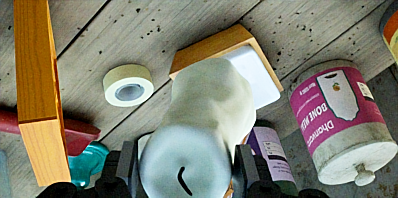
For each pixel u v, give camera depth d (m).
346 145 0.597
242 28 0.539
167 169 0.239
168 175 0.239
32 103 0.359
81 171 0.678
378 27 0.625
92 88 0.585
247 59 0.558
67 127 0.587
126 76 0.555
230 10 0.533
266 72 0.557
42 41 0.392
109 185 0.196
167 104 0.652
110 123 0.655
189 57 0.545
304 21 0.579
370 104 0.630
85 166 0.684
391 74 0.872
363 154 0.603
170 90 0.628
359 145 0.589
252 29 0.569
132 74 0.558
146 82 0.569
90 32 0.508
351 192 0.874
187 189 0.218
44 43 0.391
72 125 0.597
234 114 0.277
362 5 0.580
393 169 0.828
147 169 0.235
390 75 0.872
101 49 0.533
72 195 0.188
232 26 0.551
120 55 0.549
